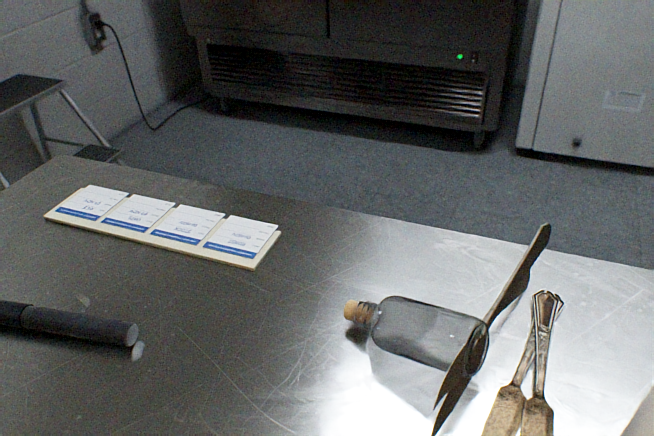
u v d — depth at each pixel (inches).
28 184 23.67
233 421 13.98
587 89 81.73
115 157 77.83
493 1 76.11
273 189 86.96
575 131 85.75
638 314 16.40
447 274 18.12
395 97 91.97
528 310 16.69
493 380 14.70
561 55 80.50
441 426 13.42
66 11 88.10
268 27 90.95
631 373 14.72
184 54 118.17
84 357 15.84
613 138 84.20
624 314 16.42
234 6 91.15
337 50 90.77
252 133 102.64
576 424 13.57
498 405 14.00
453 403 13.64
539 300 16.64
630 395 14.18
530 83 84.30
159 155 97.16
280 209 21.48
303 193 85.73
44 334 16.61
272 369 15.25
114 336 15.78
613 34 76.54
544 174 87.63
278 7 88.36
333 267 18.59
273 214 21.21
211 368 15.36
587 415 13.76
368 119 105.58
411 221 78.88
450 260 18.69
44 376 15.34
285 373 15.13
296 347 15.85
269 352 15.74
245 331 16.42
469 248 19.18
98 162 25.01
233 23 92.95
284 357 15.58
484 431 13.44
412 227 20.26
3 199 22.79
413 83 89.40
